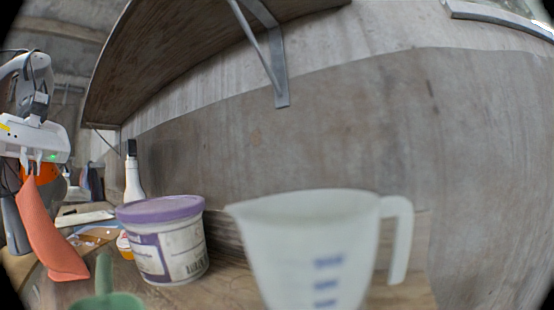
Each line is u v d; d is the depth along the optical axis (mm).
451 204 170
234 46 331
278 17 261
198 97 374
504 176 125
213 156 346
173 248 198
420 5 173
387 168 214
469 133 159
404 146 204
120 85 352
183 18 218
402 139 205
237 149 318
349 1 218
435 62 176
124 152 624
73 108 1205
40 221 75
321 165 254
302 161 266
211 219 321
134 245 179
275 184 285
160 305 140
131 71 314
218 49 333
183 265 203
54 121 949
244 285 209
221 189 337
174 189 414
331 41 245
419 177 194
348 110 237
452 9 133
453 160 171
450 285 151
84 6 472
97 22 734
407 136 202
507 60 103
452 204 169
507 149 122
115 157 714
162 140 442
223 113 335
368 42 221
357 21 225
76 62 1000
